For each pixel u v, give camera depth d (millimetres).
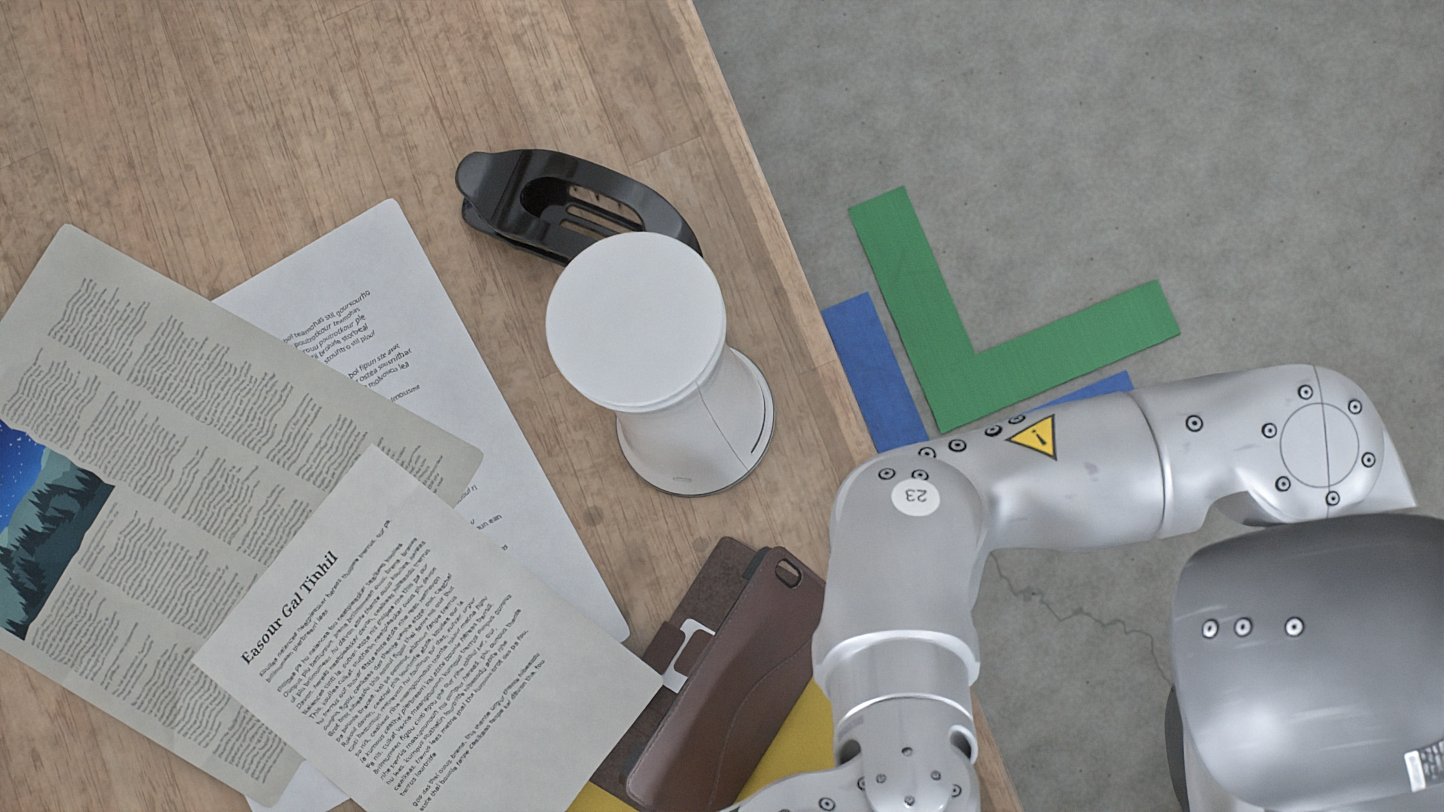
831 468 1878
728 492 1883
